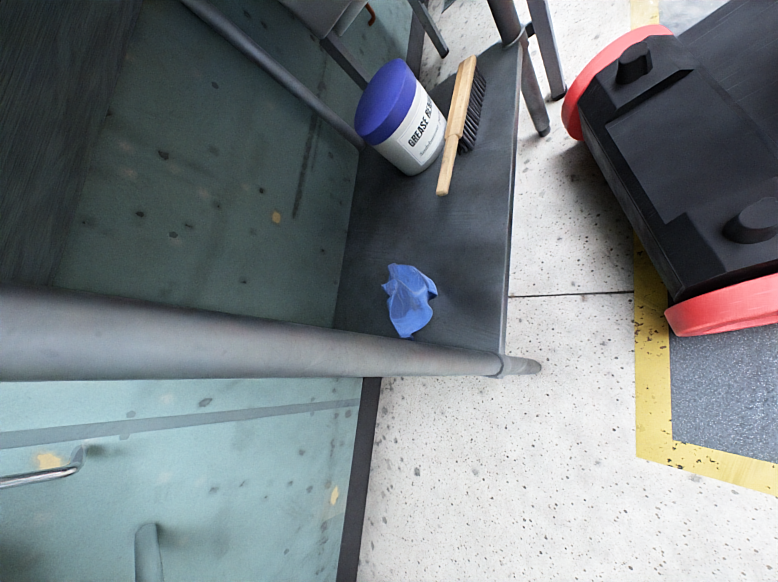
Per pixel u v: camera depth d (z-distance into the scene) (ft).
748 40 1.285
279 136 2.377
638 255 1.835
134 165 1.674
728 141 1.220
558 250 2.199
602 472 1.756
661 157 1.375
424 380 2.889
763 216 0.993
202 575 1.929
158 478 1.751
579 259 2.081
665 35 1.465
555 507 1.893
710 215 1.169
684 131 1.332
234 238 2.099
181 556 1.839
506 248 1.528
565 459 1.905
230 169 2.081
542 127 2.359
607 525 1.692
